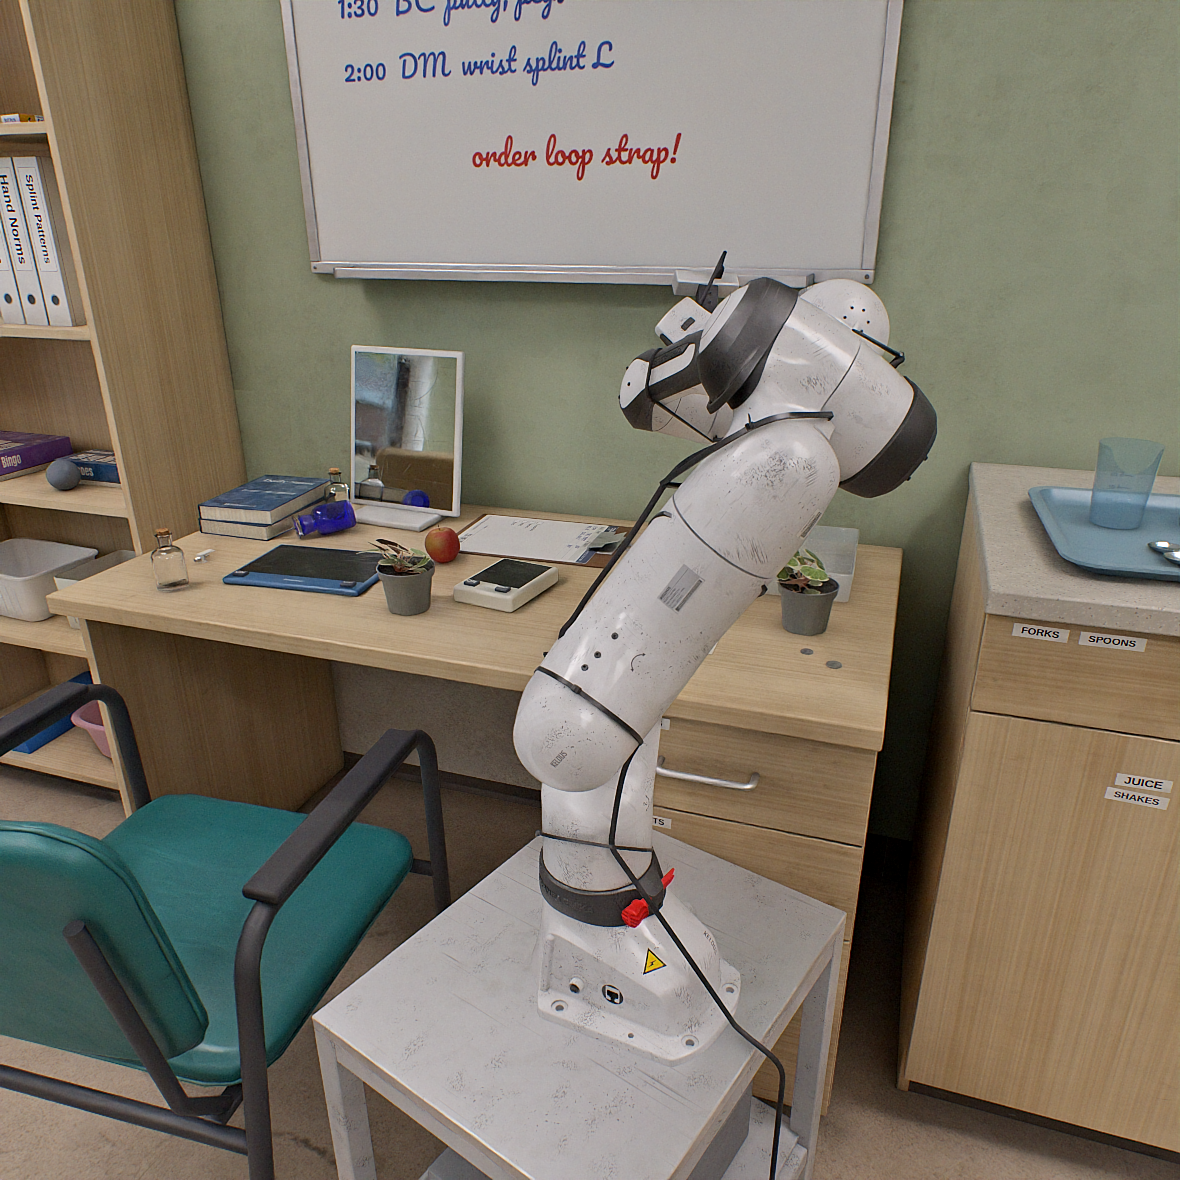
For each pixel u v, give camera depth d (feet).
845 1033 5.176
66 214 5.258
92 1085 4.874
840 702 3.760
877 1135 4.601
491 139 5.385
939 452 5.253
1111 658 3.449
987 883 3.968
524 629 4.432
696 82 4.923
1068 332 4.822
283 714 6.818
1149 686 3.442
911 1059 4.455
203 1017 2.994
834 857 3.941
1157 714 3.470
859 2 4.555
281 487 6.057
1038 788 3.733
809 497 2.286
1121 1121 4.194
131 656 5.363
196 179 6.093
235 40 5.710
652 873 2.955
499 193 5.487
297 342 6.365
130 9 5.448
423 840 6.789
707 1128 2.658
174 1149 4.538
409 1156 4.502
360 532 5.806
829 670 4.026
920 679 5.794
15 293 5.788
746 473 2.283
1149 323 4.690
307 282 6.168
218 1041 3.355
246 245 6.215
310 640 4.349
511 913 3.429
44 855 2.488
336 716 7.496
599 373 5.739
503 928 3.356
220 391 6.548
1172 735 3.481
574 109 5.174
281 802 6.930
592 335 5.663
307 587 4.867
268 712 6.645
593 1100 2.702
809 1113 3.753
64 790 7.390
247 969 2.965
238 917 3.933
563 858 2.861
